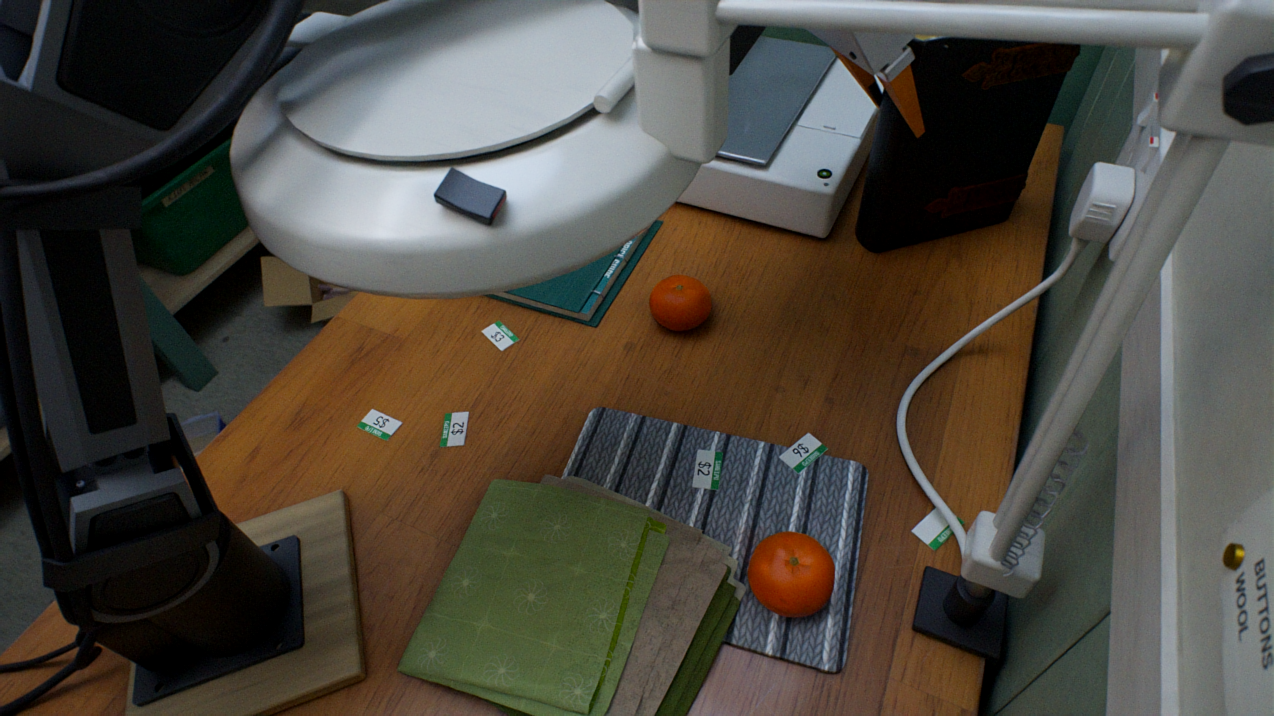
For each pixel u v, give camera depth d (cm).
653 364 60.2
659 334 62.4
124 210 26.4
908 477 51.6
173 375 184.9
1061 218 71.3
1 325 25.5
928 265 65.9
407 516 52.1
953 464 52.1
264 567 44.3
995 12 19.3
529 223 24.8
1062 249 65.9
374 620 47.1
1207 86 18.1
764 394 57.4
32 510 29.2
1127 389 36.1
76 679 45.8
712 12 22.4
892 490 51.0
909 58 48.3
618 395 58.2
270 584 44.6
